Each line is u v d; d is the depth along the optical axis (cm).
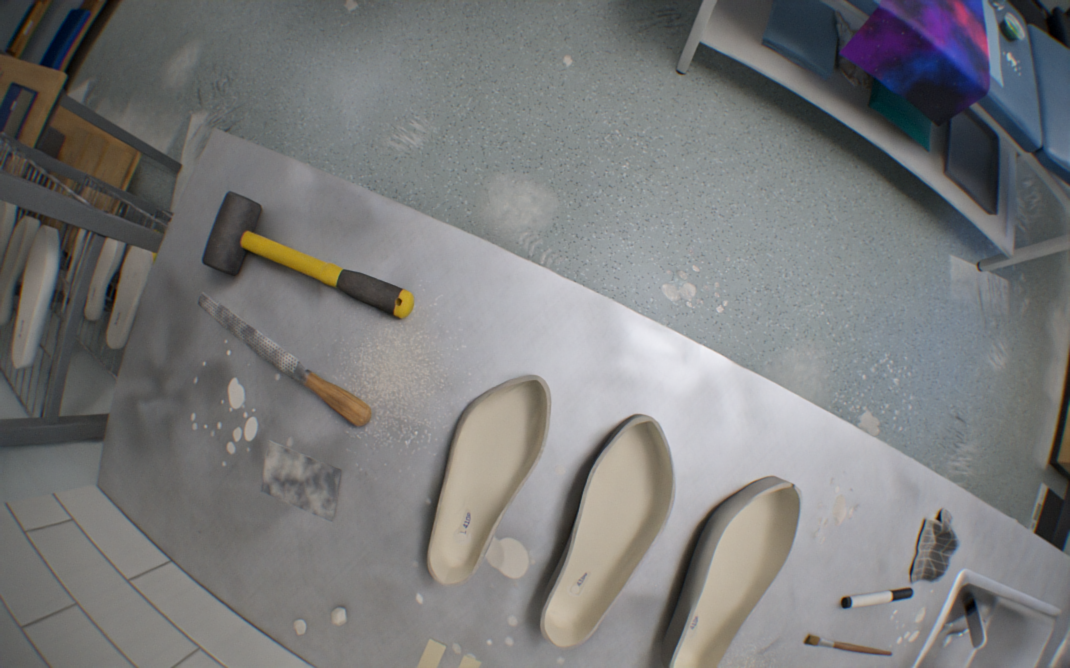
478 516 51.2
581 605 50.9
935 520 50.5
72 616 29.6
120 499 52.4
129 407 53.3
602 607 48.3
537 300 53.6
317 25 152.2
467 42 150.4
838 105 125.7
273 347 52.4
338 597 51.6
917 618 50.3
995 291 143.4
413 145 148.0
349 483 52.5
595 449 52.5
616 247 145.2
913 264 144.3
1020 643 55.3
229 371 53.4
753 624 50.9
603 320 53.4
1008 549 50.5
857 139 147.4
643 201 146.1
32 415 49.4
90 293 83.2
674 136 147.4
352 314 53.7
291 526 52.2
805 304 143.6
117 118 152.1
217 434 52.9
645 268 144.7
